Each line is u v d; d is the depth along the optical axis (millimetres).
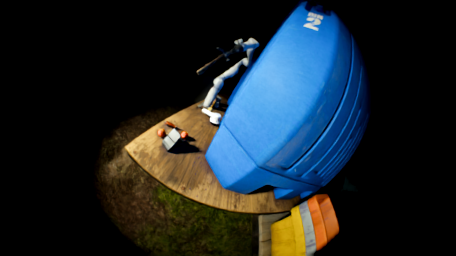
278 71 192
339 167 231
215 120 718
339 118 130
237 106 286
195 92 2192
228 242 295
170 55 5031
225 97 2101
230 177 295
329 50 69
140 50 2927
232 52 493
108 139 322
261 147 222
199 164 378
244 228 476
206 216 497
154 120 1044
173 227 263
